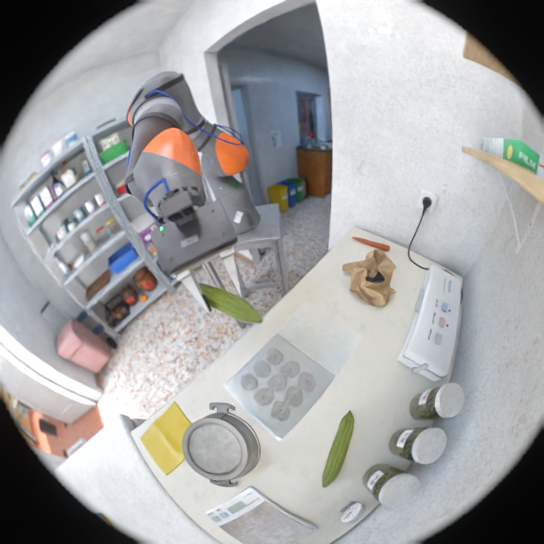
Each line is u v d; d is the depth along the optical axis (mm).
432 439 141
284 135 2408
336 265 638
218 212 268
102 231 1229
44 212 501
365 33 172
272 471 228
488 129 157
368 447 238
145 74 670
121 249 1412
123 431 261
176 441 269
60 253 880
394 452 198
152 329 1507
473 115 171
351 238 741
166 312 1649
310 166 2807
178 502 130
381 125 438
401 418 265
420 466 144
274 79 1665
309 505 152
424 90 238
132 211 1421
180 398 358
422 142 377
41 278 710
